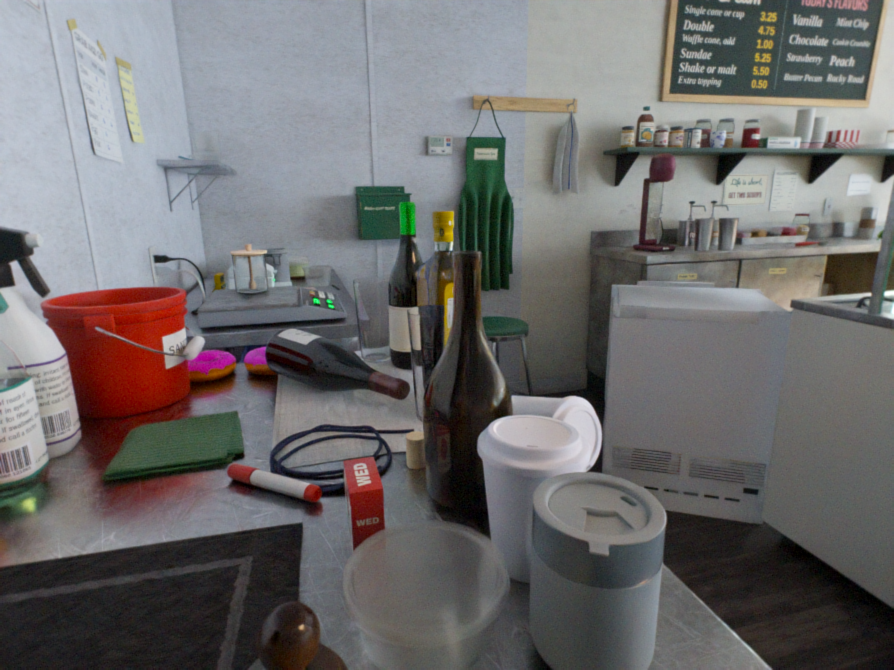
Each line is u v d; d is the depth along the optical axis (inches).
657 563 12.64
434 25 105.51
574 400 23.07
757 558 71.37
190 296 77.92
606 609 12.43
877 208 136.02
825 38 130.18
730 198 133.92
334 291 80.82
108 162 53.23
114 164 54.98
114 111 56.55
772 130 132.86
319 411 31.22
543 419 18.26
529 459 15.75
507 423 17.88
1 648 14.83
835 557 65.03
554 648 13.35
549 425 17.78
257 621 15.51
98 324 28.90
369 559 18.32
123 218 56.31
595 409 121.91
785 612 62.23
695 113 125.91
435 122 109.86
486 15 107.78
